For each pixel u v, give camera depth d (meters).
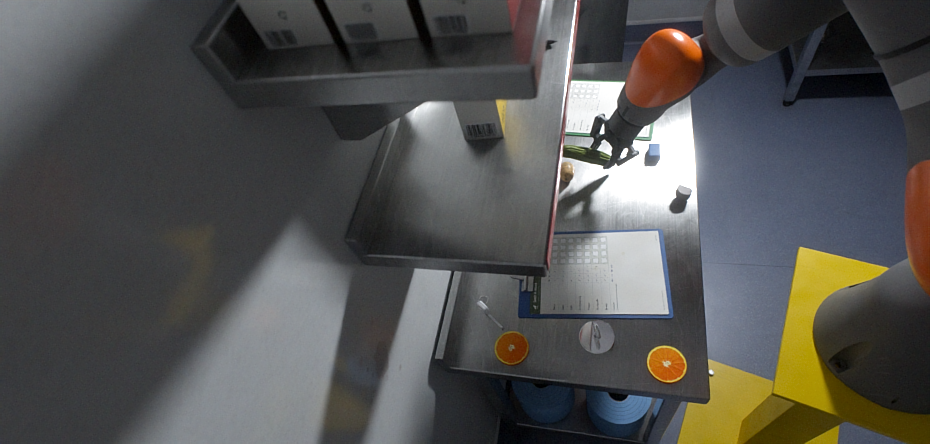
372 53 0.431
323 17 0.430
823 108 2.340
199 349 0.451
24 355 0.317
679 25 2.722
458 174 0.762
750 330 1.855
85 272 0.350
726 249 2.052
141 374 0.396
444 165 0.778
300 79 0.434
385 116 0.613
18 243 0.311
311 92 0.445
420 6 0.427
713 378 1.779
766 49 0.767
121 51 0.369
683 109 1.340
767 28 0.735
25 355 0.318
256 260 0.519
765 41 0.752
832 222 2.021
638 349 1.015
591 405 1.434
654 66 0.913
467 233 0.698
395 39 0.433
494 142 0.783
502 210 0.707
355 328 0.729
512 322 1.105
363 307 0.750
